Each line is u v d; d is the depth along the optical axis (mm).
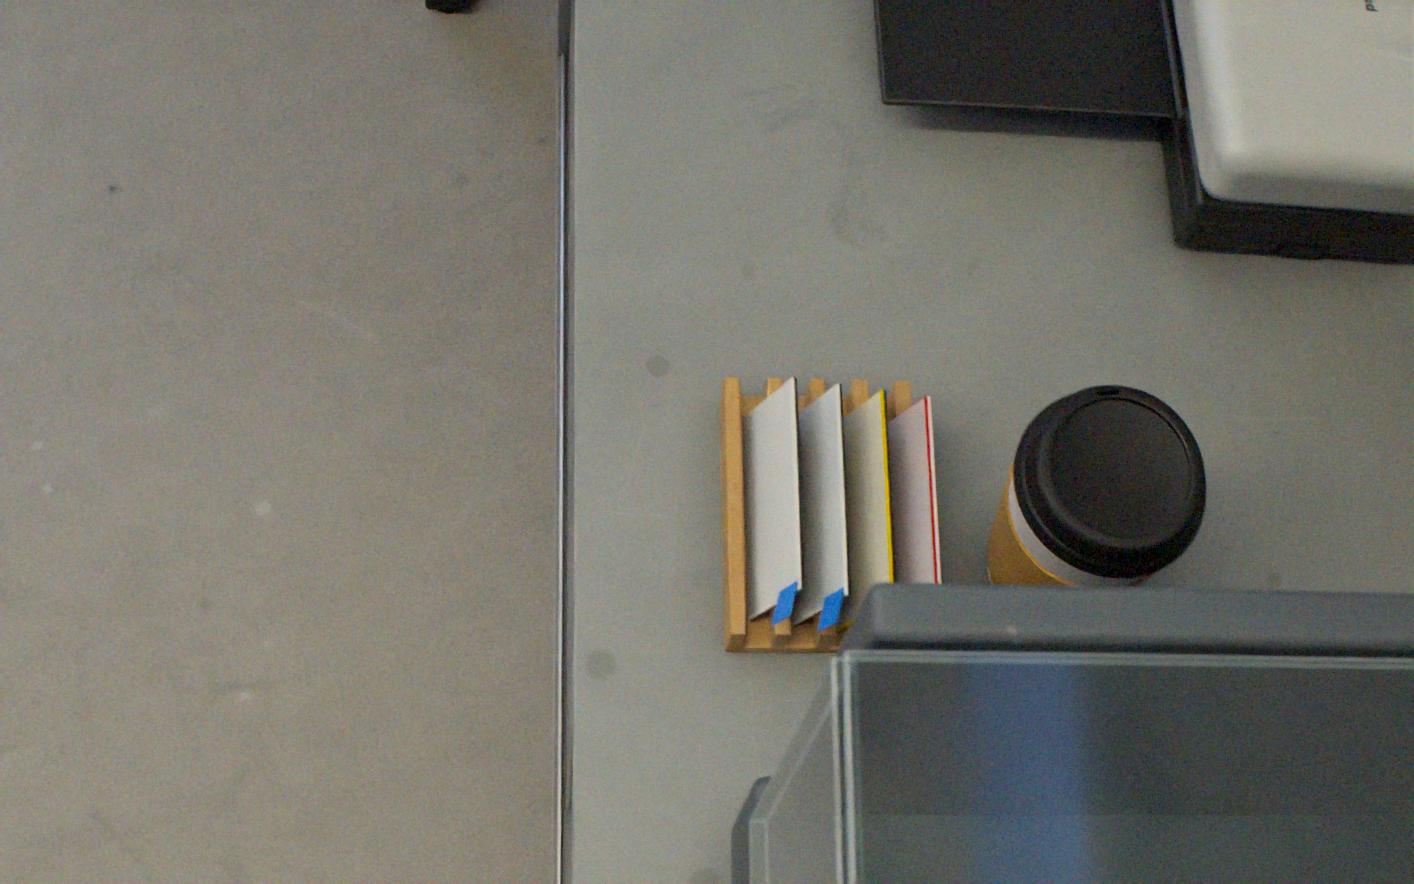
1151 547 615
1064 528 618
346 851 1614
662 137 771
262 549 1680
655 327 750
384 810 1623
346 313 1736
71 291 1743
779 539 695
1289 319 752
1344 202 710
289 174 1772
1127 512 619
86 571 1675
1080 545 619
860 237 760
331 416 1711
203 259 1750
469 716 1643
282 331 1732
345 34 1811
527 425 1708
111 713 1644
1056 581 648
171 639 1660
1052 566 642
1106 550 616
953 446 738
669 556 726
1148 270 757
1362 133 691
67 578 1674
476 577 1673
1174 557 625
